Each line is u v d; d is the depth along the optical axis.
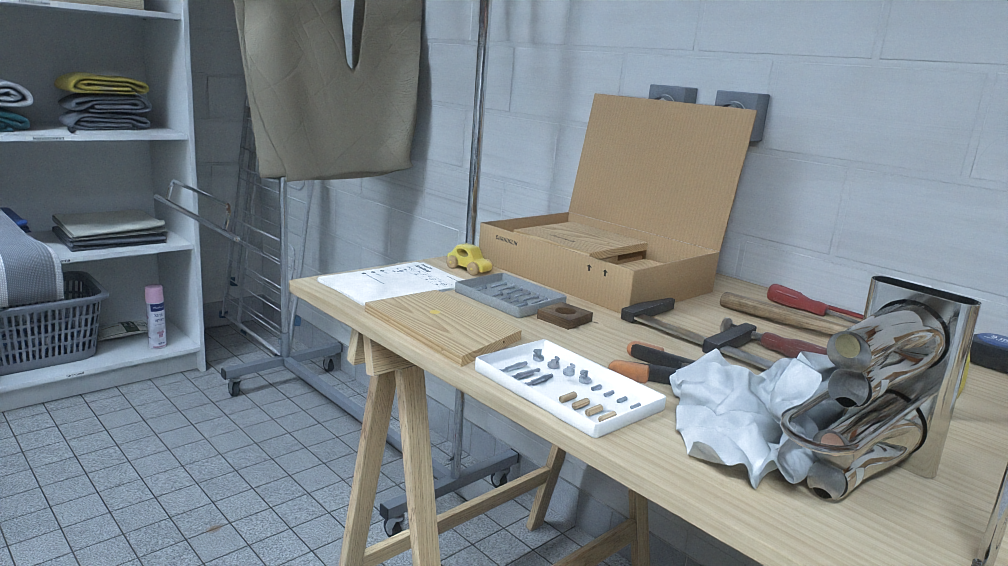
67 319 2.197
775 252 1.316
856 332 0.603
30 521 1.662
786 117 1.265
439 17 1.914
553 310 1.060
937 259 1.122
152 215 2.599
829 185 1.227
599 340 0.997
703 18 1.353
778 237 1.308
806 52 1.223
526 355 0.917
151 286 2.366
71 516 1.690
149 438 2.045
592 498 1.747
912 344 0.648
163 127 2.379
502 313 1.075
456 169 1.957
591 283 1.150
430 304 1.044
